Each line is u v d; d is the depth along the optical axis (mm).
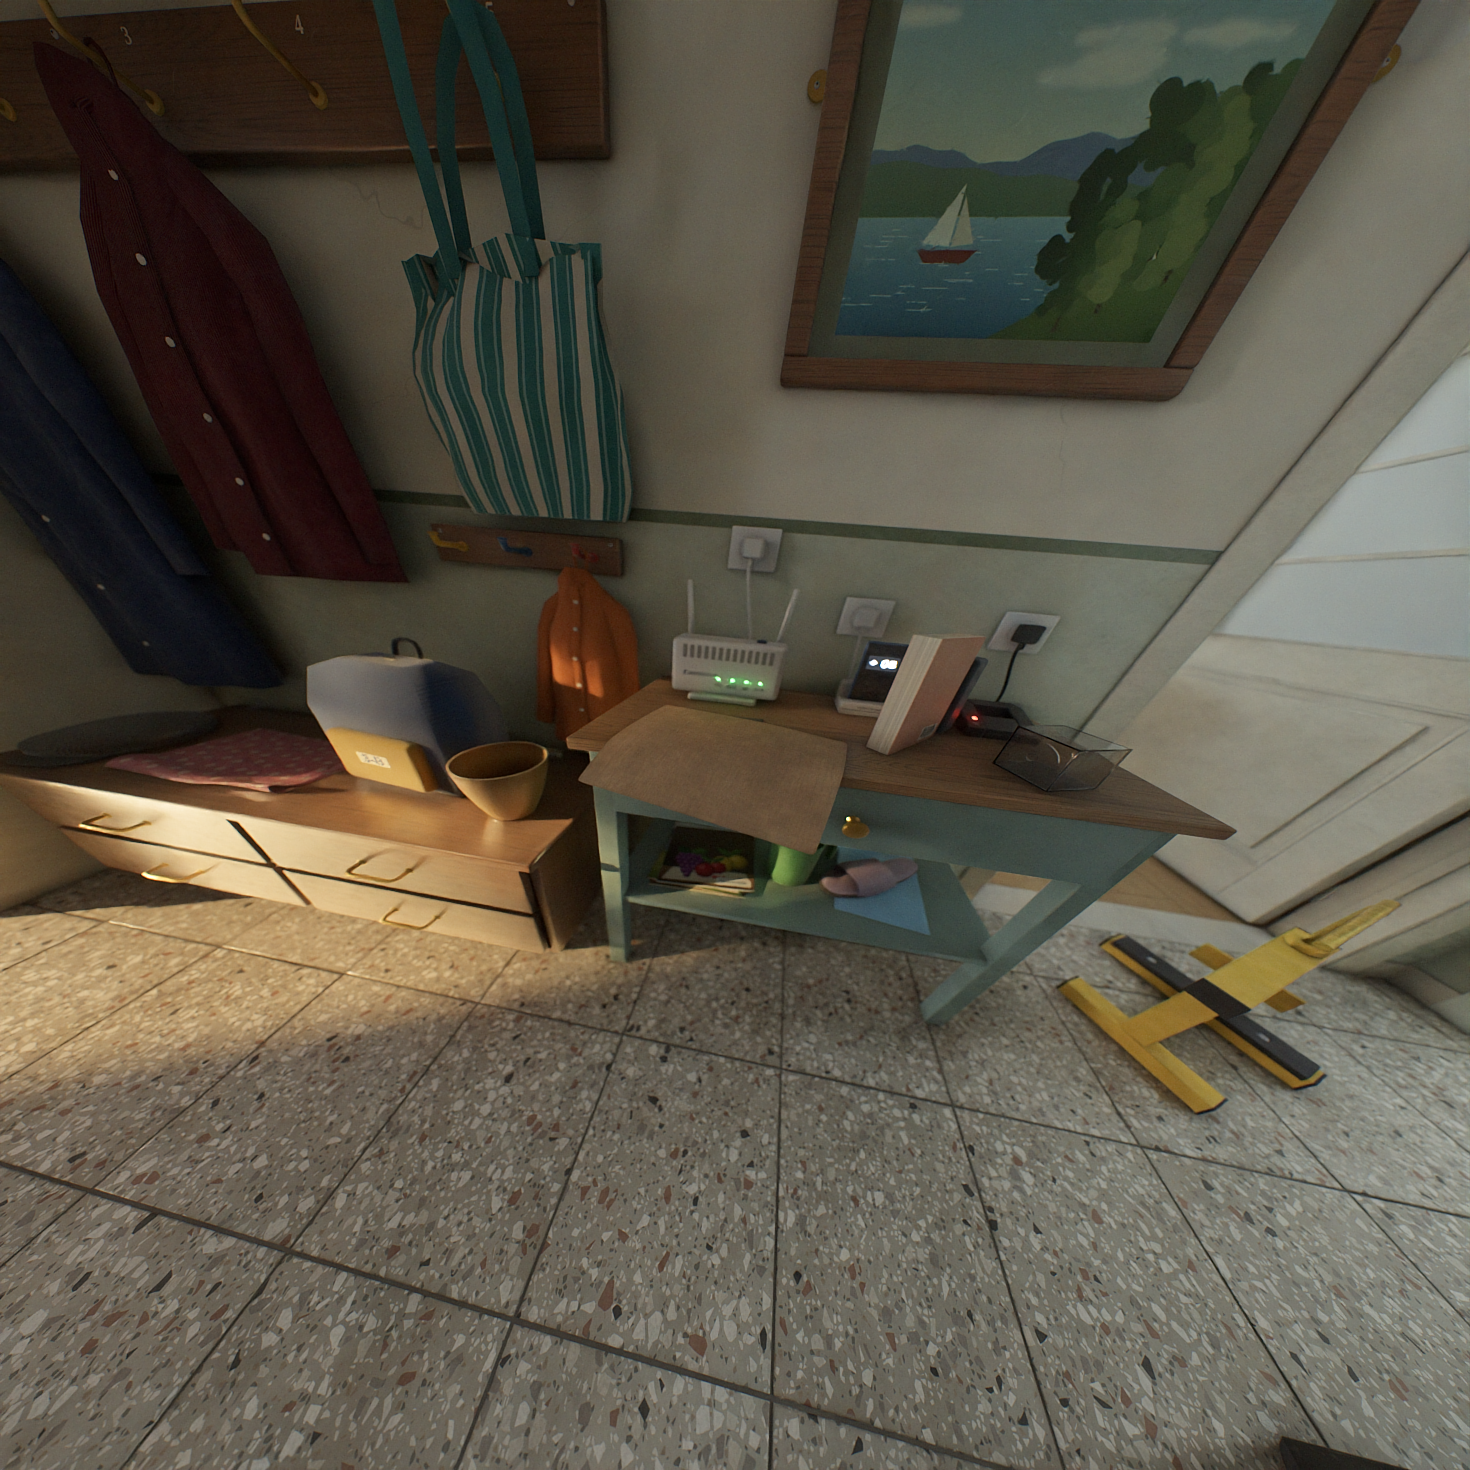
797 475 562
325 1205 476
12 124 471
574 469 533
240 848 702
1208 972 912
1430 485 921
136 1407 357
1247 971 604
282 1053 615
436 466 632
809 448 543
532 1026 682
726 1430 371
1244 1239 516
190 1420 354
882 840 467
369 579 656
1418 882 841
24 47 435
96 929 779
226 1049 614
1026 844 435
